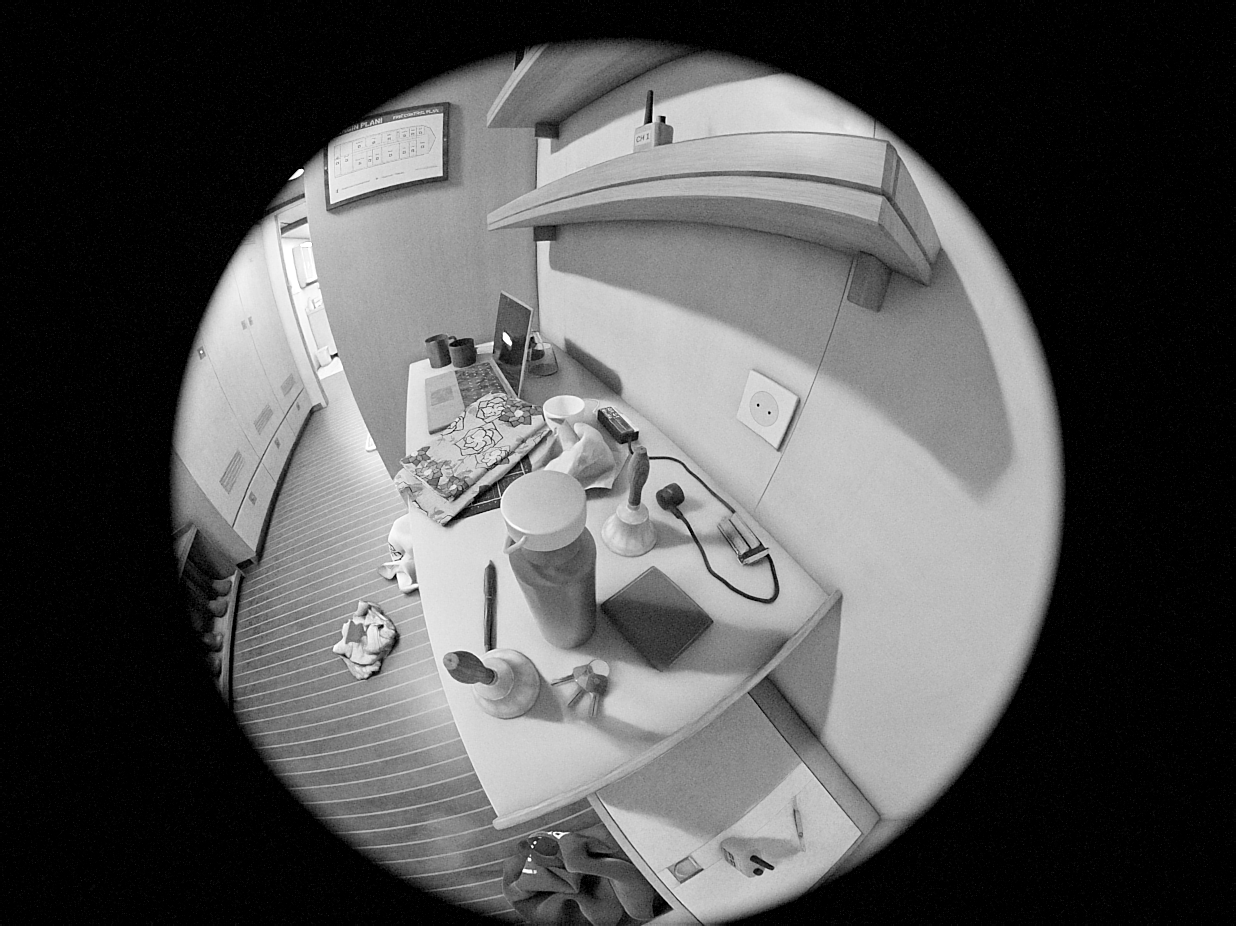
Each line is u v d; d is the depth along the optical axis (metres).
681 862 0.288
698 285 0.421
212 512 0.668
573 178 0.262
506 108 0.340
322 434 1.848
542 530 0.184
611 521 0.448
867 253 0.160
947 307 0.150
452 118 0.413
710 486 0.544
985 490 0.166
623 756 0.249
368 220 0.522
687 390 0.543
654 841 0.325
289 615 0.860
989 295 0.105
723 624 0.363
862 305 0.191
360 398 0.877
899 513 0.269
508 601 0.371
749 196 0.129
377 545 1.220
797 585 0.404
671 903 0.215
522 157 0.623
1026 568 0.122
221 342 0.696
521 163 0.638
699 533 0.468
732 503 0.517
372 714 0.703
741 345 0.403
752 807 0.361
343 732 0.614
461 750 0.699
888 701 0.298
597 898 0.356
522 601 0.373
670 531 0.469
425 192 0.563
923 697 0.240
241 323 0.868
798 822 0.313
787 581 0.409
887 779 0.275
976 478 0.174
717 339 0.437
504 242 0.820
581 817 0.591
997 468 0.150
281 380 1.476
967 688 0.176
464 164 0.557
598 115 0.370
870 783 0.312
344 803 0.416
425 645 0.941
